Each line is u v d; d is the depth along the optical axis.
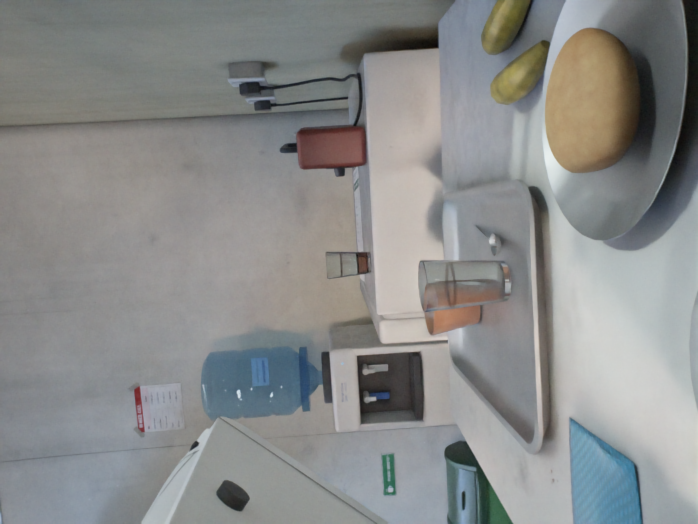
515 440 0.680
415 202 1.130
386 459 2.557
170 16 0.923
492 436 0.776
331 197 2.381
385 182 1.122
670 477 0.376
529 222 0.530
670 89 0.343
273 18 0.967
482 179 0.739
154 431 2.505
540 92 0.537
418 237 1.140
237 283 2.422
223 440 0.097
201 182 2.355
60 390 2.465
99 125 2.310
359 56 1.319
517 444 0.674
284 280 2.427
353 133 1.138
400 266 1.148
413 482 2.580
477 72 0.733
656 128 0.358
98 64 1.248
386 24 1.052
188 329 2.444
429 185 1.126
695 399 0.314
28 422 2.481
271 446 0.113
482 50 0.707
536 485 0.621
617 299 0.422
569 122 0.376
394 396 2.222
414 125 1.108
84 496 2.538
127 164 2.335
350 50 1.250
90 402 2.477
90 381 2.463
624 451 0.429
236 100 1.909
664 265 0.362
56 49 1.101
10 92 1.542
